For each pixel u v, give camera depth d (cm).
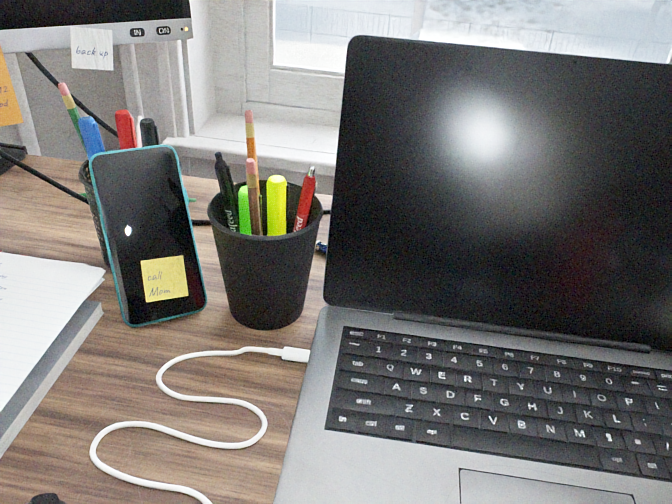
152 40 56.4
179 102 91.0
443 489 38.1
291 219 52.7
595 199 47.1
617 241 47.8
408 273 50.7
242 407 44.4
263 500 38.2
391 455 40.0
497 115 46.1
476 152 47.1
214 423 43.0
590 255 48.4
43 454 40.1
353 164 48.5
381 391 44.9
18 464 39.4
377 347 48.6
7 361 41.9
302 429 41.4
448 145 47.2
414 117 46.9
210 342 49.9
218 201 49.3
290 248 45.6
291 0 99.2
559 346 50.0
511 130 46.3
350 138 47.9
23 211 65.0
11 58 84.5
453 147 47.2
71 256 58.7
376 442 40.8
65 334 47.9
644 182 46.3
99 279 50.3
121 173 49.9
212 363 47.9
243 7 93.0
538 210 47.9
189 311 51.8
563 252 48.6
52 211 65.4
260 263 45.8
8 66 84.9
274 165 91.6
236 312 51.0
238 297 49.3
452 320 51.1
